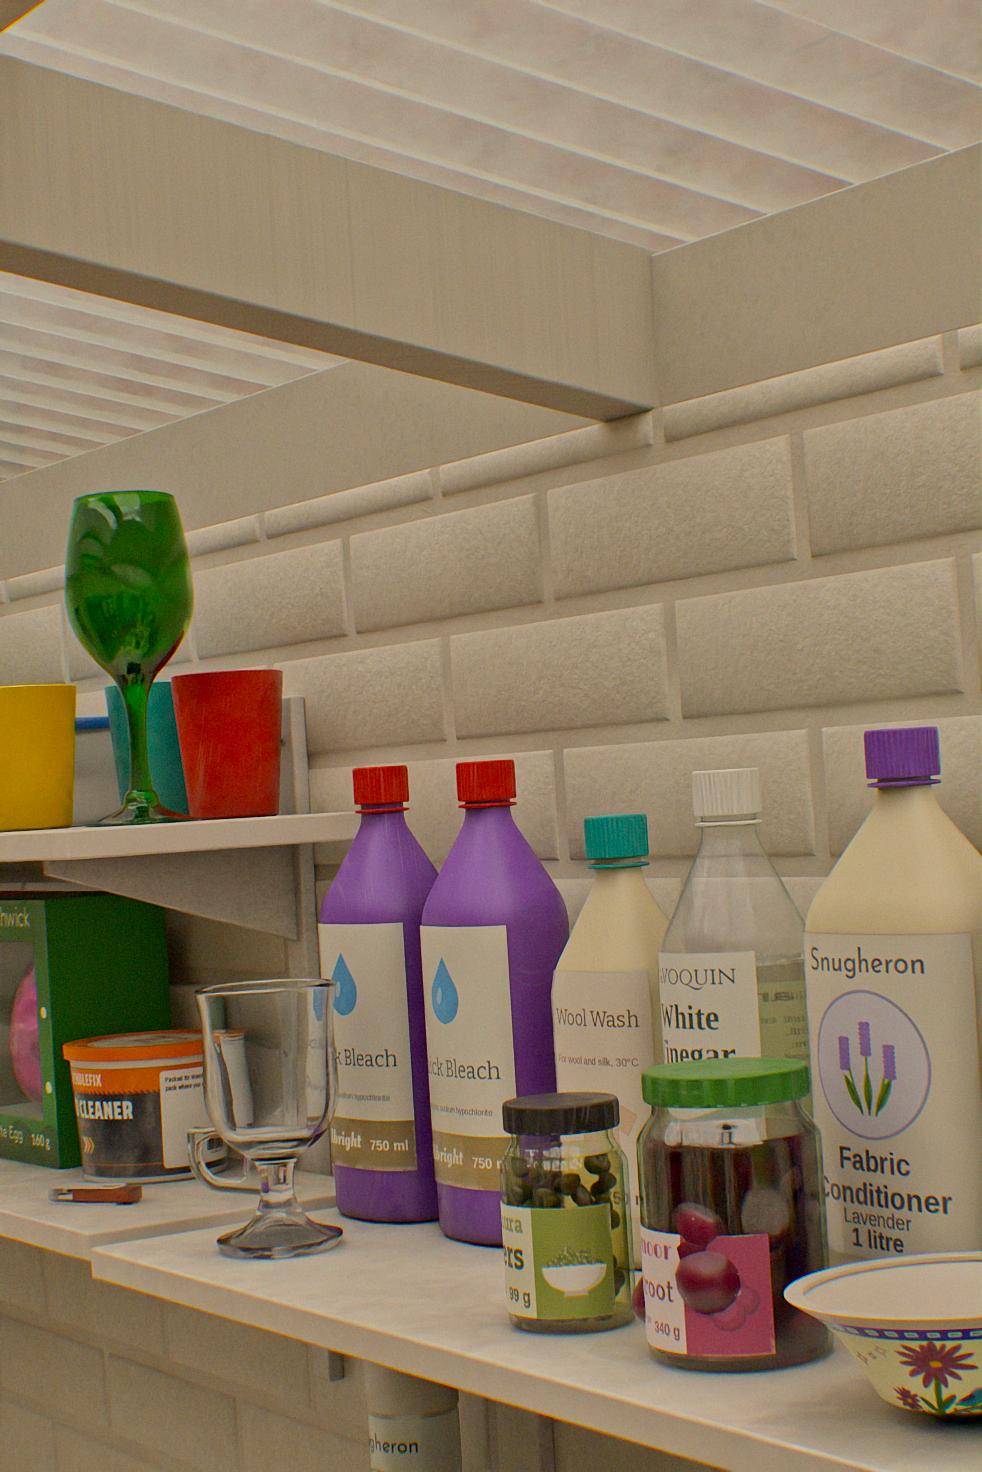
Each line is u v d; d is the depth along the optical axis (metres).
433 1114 1.405
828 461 1.246
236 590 1.768
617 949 1.285
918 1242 1.086
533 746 1.475
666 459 1.359
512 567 1.481
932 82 3.288
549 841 1.461
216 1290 1.312
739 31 1.238
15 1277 2.151
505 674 1.492
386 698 1.606
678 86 1.314
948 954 1.075
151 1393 1.935
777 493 1.280
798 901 1.279
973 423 1.162
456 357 1.298
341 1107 1.485
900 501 1.205
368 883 1.471
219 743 1.622
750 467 1.297
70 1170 1.762
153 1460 1.944
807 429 1.263
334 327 1.260
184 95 1.401
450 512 1.540
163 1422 1.920
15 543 2.106
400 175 1.284
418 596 1.568
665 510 1.357
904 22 1.203
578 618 1.430
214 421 1.801
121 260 1.194
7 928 1.826
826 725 1.260
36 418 2.179
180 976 1.872
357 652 1.636
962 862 1.094
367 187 1.273
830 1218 1.134
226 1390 1.836
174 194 1.212
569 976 1.305
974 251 1.167
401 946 1.456
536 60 1.278
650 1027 1.272
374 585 1.612
